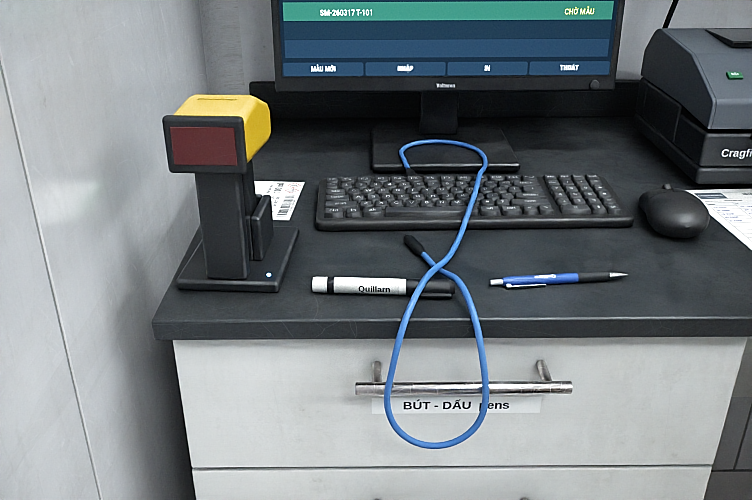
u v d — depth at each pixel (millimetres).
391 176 906
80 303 644
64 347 613
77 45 640
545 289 697
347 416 736
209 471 768
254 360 705
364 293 686
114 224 731
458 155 1001
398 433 682
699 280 712
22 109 538
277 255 737
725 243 785
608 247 778
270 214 756
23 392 537
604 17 946
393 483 776
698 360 707
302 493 782
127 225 770
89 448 666
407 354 703
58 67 601
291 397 725
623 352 703
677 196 805
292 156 1045
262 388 720
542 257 757
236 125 597
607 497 787
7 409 513
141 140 819
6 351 512
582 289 697
